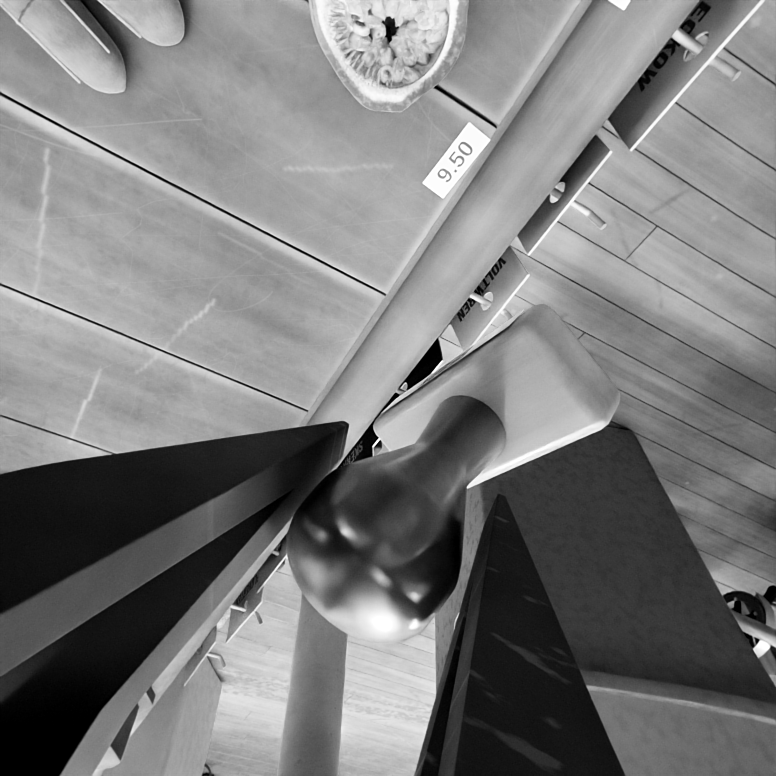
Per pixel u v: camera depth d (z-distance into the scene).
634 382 1.505
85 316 0.353
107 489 0.082
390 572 0.097
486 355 0.130
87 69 0.256
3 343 0.365
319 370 0.374
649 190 1.204
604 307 1.371
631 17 0.257
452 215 0.313
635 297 1.354
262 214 0.311
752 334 1.413
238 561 0.107
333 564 0.100
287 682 2.511
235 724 2.750
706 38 1.049
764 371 1.478
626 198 1.214
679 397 1.533
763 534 1.860
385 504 0.101
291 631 2.268
